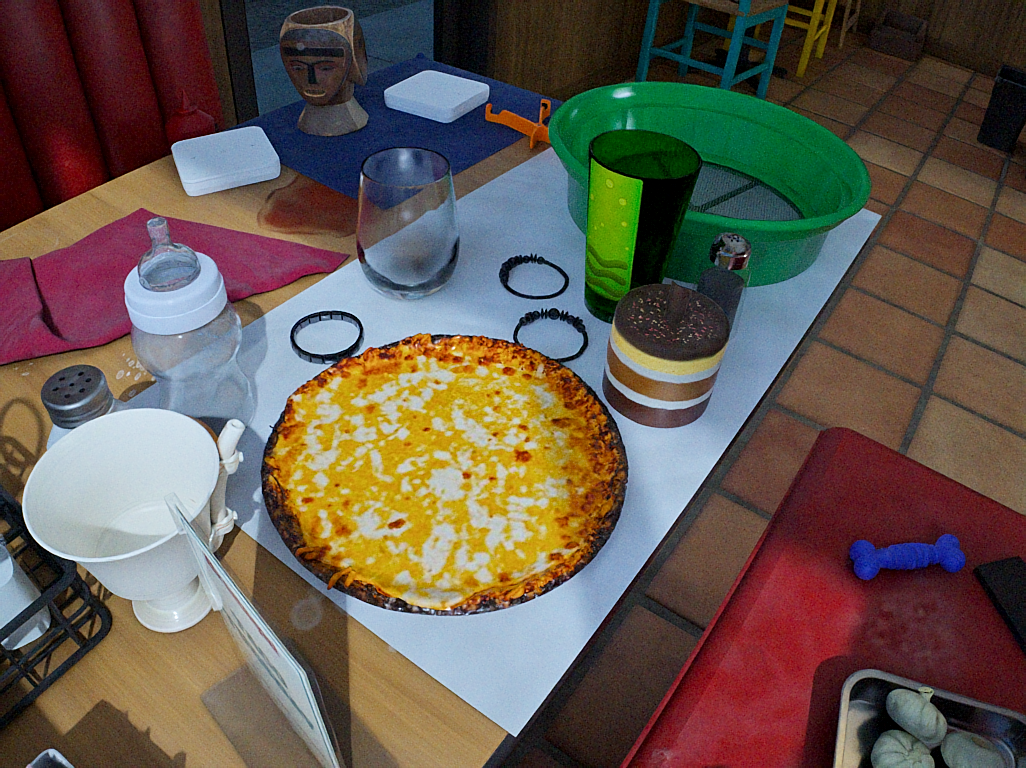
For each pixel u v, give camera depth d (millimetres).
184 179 755
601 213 577
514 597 430
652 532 491
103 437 386
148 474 406
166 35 1278
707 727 684
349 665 409
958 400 1772
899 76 3663
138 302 431
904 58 3898
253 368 578
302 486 486
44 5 1074
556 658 420
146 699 381
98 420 383
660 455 542
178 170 773
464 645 422
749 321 669
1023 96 2857
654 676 1203
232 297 635
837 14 4255
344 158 847
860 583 815
